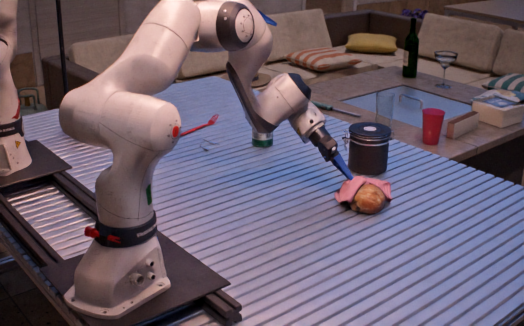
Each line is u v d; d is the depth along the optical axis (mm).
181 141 2169
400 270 1425
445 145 2347
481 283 1373
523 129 2551
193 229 1599
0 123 1756
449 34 4806
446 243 1537
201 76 4427
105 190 1183
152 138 1102
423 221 1656
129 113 1109
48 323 2507
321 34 5026
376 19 5504
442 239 1555
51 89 3874
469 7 5211
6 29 1720
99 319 1172
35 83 5720
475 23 4663
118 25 6087
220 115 2426
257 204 1736
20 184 1837
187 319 1264
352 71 4704
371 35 5232
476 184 1858
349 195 1678
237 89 1581
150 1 6227
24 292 2707
